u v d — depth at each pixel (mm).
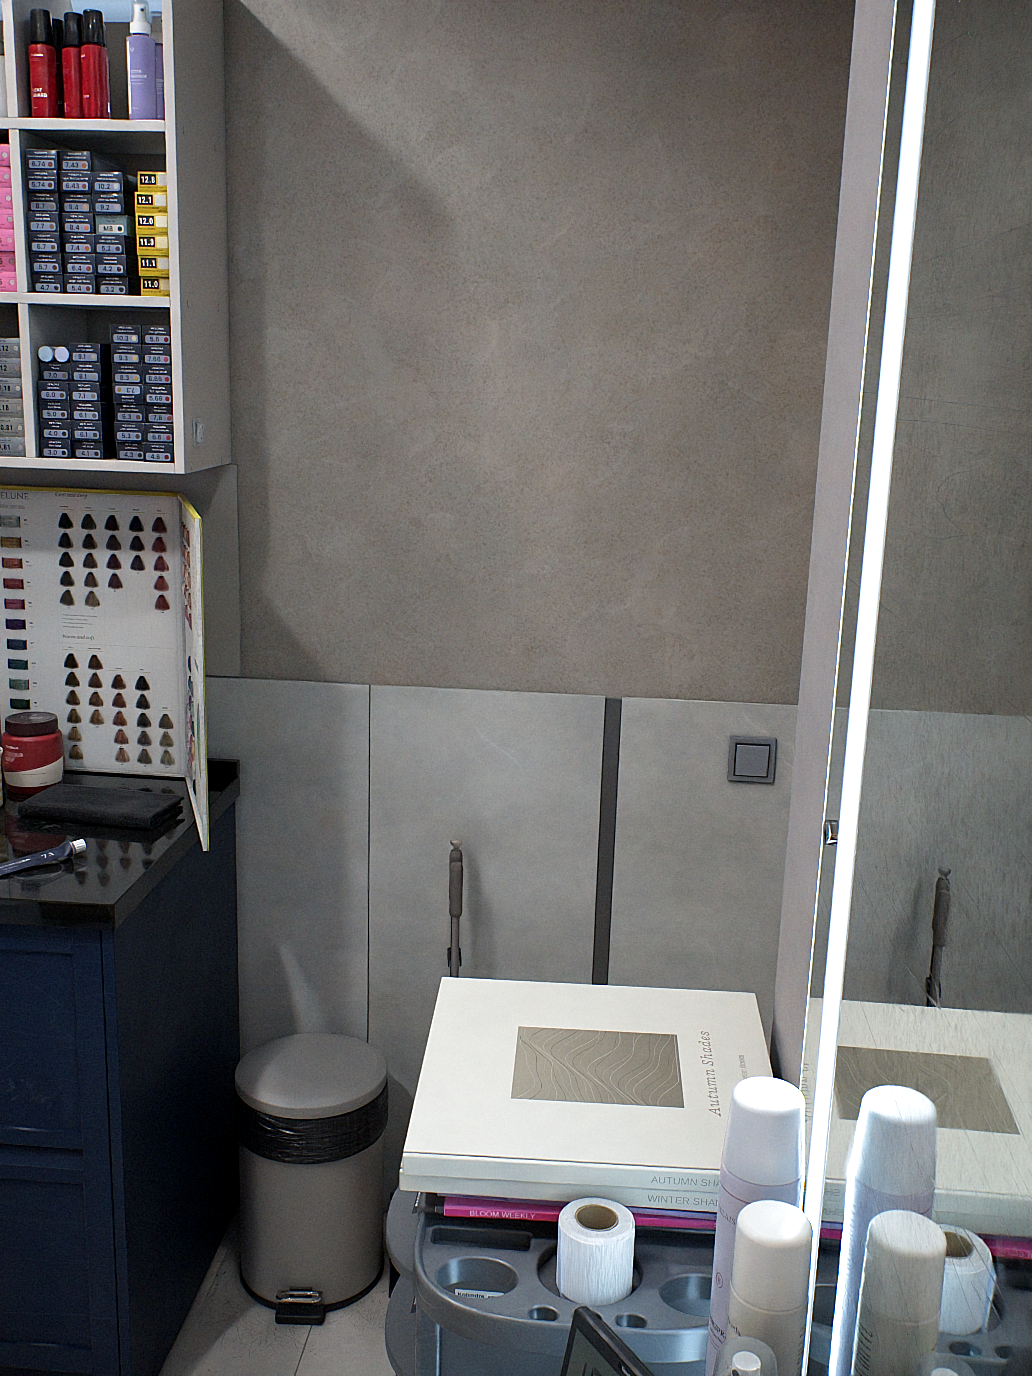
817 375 2304
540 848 2531
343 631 2476
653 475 2365
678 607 2415
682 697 2452
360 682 2496
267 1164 2385
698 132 2231
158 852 2135
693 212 2260
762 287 2279
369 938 2602
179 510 2382
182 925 2275
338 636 2479
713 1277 942
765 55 2196
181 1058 2306
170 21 2011
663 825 2501
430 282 2321
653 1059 1385
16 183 2084
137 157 2289
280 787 2545
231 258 2339
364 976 2621
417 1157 1226
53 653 2484
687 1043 1415
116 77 2262
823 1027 960
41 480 2447
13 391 2170
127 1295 2099
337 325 2351
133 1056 2068
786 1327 851
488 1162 1223
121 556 2427
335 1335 2388
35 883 1995
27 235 2112
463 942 2587
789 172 2234
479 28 2222
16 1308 2130
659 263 2283
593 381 2337
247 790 2552
